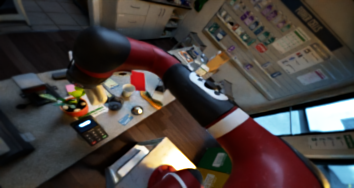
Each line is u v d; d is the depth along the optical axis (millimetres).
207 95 225
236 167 178
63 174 1112
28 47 1464
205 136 2155
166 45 2947
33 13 1690
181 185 405
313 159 1251
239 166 175
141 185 640
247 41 2243
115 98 789
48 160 523
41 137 545
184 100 247
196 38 2285
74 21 1961
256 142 181
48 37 1638
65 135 587
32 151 513
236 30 2159
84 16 2111
